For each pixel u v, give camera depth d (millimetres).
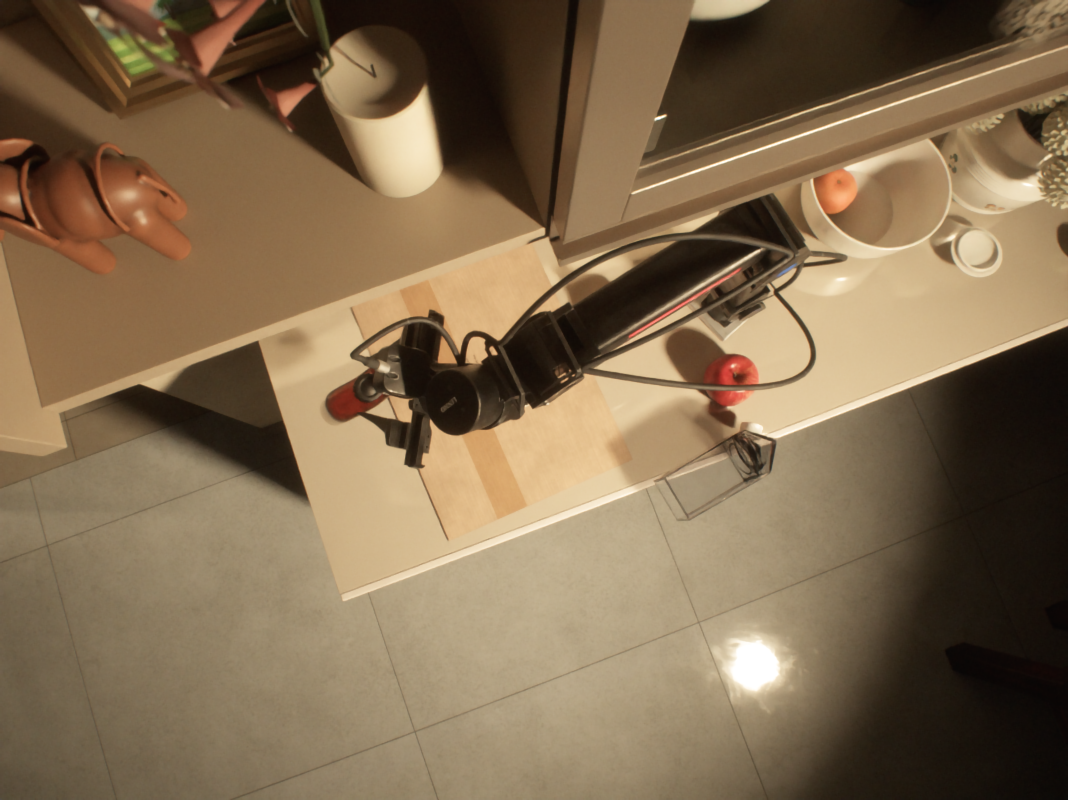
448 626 1863
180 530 1905
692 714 1824
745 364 1005
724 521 1903
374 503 1042
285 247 455
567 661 1847
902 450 1931
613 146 330
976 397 1954
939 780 1793
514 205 459
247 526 1906
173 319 448
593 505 1039
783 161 429
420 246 455
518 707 1829
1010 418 1944
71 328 447
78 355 444
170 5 420
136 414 1956
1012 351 1975
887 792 1790
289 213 459
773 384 683
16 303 450
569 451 1050
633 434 1056
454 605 1871
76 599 1876
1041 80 487
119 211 389
